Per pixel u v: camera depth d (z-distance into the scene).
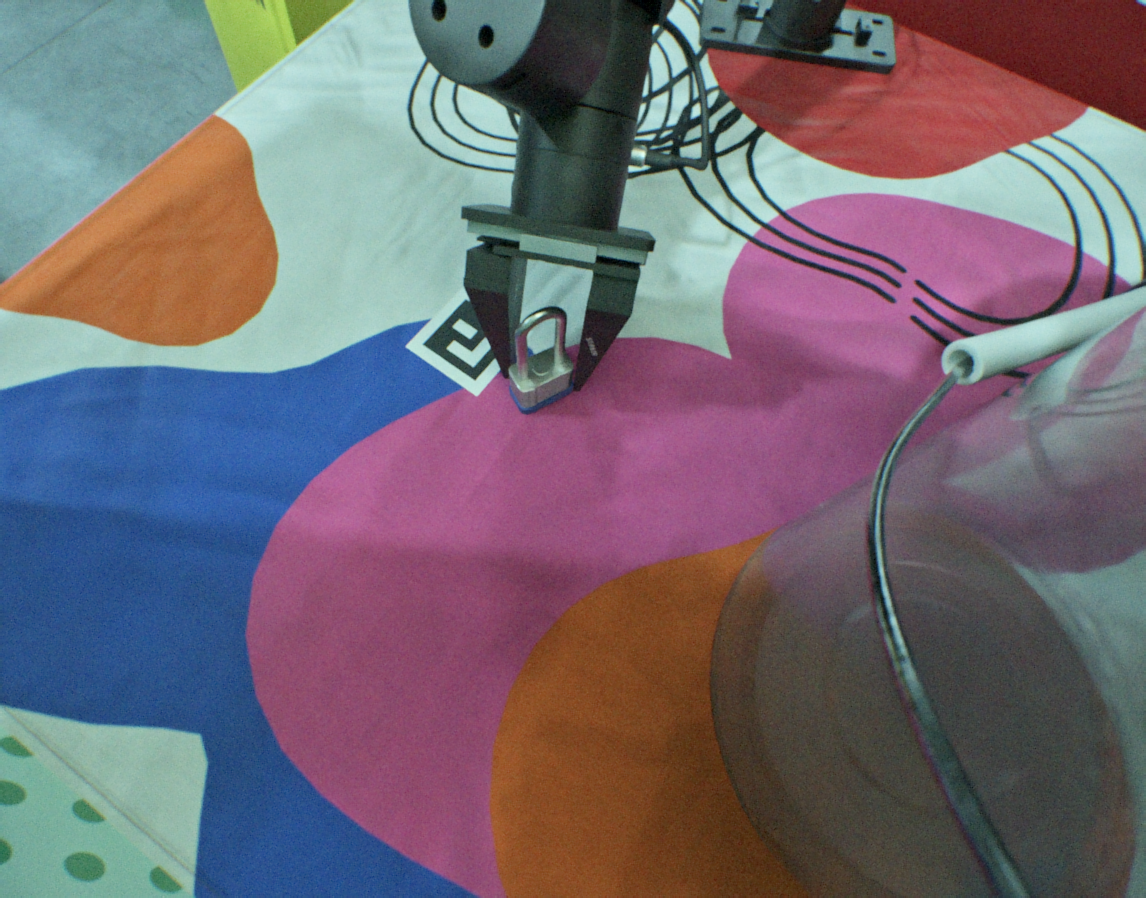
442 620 0.326
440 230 0.425
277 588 0.329
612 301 0.285
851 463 0.370
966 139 0.480
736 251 0.428
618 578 0.338
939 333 0.409
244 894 0.277
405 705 0.310
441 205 0.434
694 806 0.297
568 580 0.337
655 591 0.336
